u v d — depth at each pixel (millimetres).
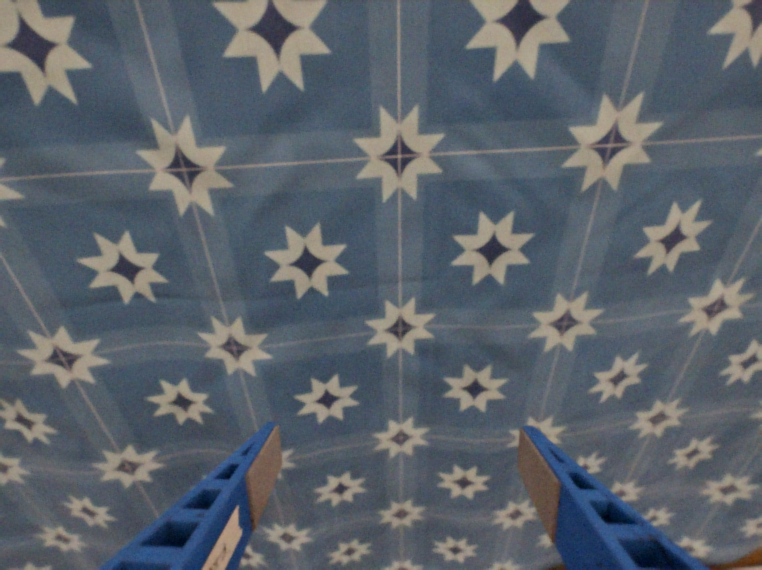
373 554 389
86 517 320
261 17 154
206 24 153
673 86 176
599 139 187
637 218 208
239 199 189
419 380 272
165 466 300
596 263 221
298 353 242
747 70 176
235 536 88
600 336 248
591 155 191
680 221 212
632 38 167
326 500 326
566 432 295
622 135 186
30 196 189
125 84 167
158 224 201
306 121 175
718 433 326
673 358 273
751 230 222
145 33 155
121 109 173
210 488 90
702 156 194
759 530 391
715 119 185
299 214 197
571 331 246
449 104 181
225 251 202
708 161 196
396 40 166
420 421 293
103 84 169
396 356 258
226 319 224
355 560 390
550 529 93
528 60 170
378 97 176
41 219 195
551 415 284
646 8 161
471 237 214
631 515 77
